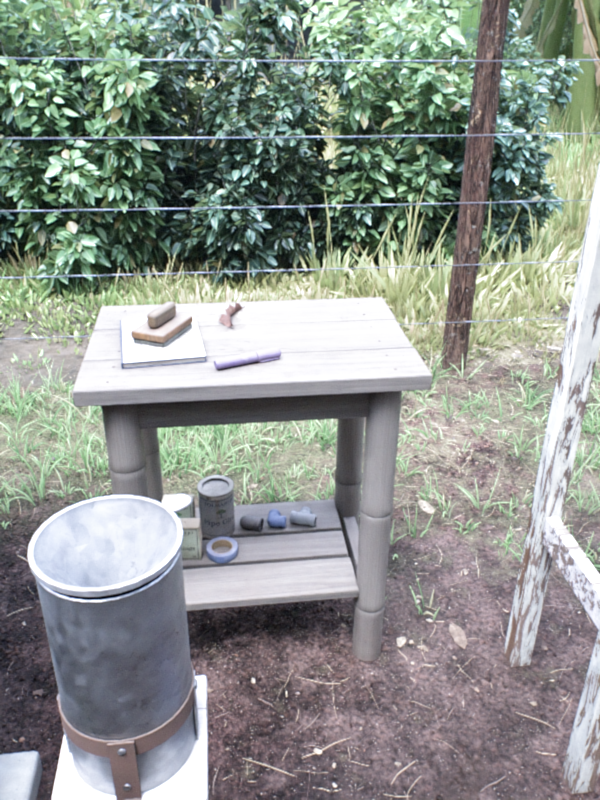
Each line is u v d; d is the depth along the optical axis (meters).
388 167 3.771
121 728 0.670
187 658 0.708
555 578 1.872
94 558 0.686
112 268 3.989
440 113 3.594
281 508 1.791
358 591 1.542
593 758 1.319
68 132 3.590
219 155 3.845
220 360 1.277
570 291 3.822
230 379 1.253
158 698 0.674
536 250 4.149
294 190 3.728
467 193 2.639
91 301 3.638
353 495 1.769
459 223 2.713
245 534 1.704
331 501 1.819
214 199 3.595
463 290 2.793
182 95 3.934
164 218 3.922
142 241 3.950
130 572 0.687
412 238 3.581
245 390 1.246
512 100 3.797
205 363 1.309
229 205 3.585
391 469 1.395
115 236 3.831
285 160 3.589
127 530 0.698
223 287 3.900
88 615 0.604
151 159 3.595
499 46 2.408
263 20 3.551
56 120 3.437
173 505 0.693
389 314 1.532
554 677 1.593
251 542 1.675
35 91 3.396
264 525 1.731
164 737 0.697
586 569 1.294
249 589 1.539
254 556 1.632
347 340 1.408
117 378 1.252
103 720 0.664
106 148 3.569
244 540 1.681
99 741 0.675
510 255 3.867
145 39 3.450
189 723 0.738
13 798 1.290
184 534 1.584
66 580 0.645
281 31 3.528
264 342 1.396
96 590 0.589
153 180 3.776
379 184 3.837
